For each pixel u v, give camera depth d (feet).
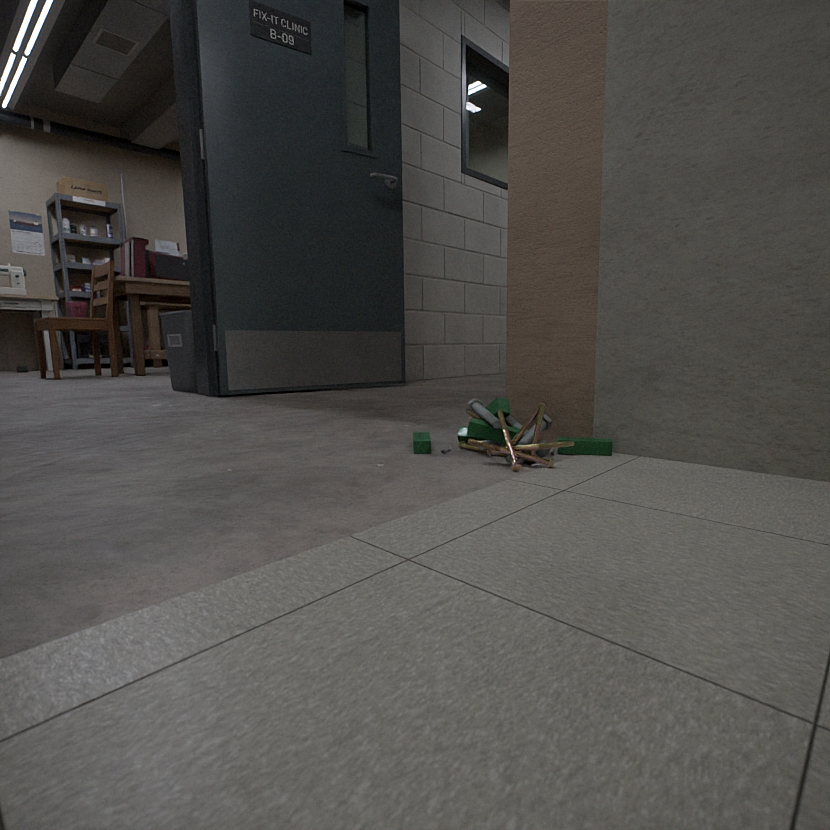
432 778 0.763
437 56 9.590
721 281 2.553
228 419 4.729
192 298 7.259
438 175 9.905
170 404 6.091
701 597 1.295
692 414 2.714
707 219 2.567
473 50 10.333
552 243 3.173
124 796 0.739
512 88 3.252
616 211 2.878
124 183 19.610
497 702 0.923
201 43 6.275
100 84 14.680
